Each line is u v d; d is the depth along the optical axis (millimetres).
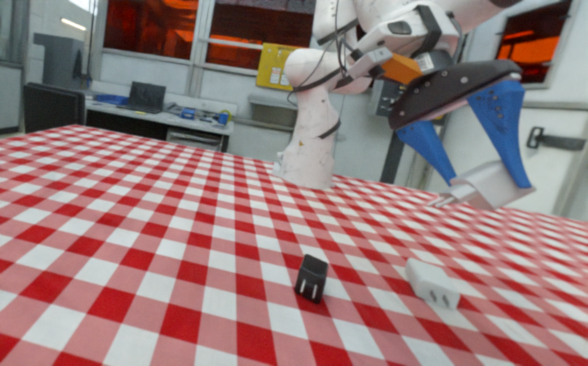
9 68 3338
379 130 2497
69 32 8676
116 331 234
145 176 619
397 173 2516
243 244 403
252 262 363
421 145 335
